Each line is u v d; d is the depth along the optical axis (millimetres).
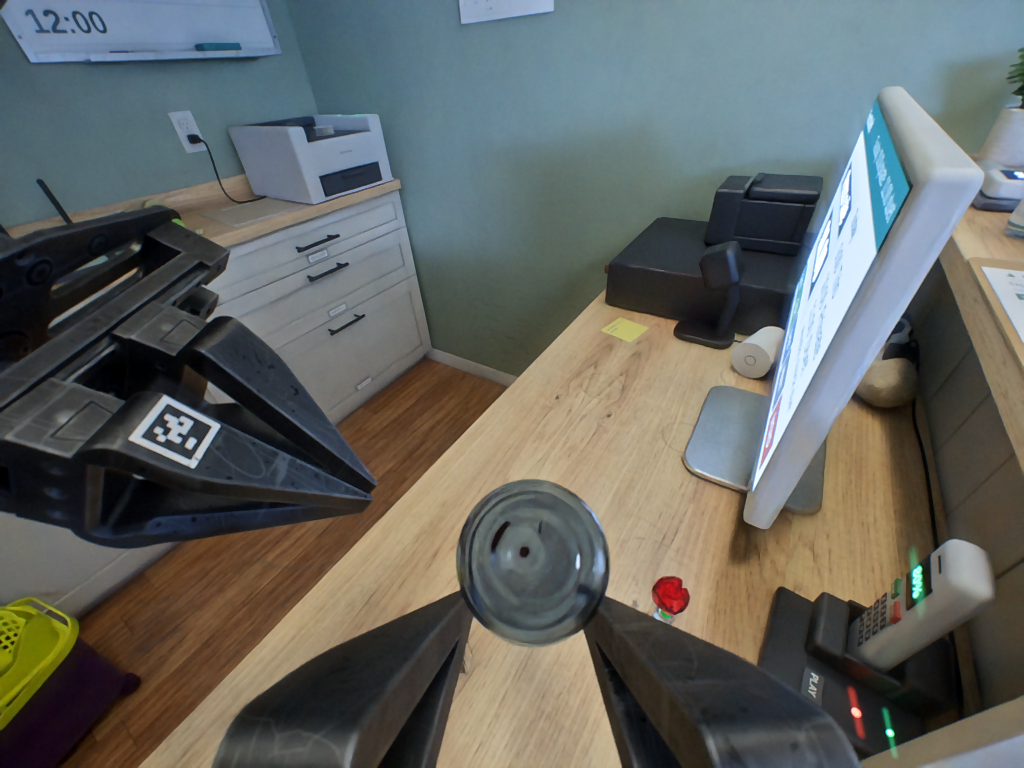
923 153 224
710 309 842
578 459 606
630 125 1084
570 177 1248
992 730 218
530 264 1509
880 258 225
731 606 434
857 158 477
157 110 1266
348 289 1592
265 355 139
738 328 832
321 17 1415
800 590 442
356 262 1576
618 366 781
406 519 543
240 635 1153
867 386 629
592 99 1099
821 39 817
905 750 274
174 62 1265
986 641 381
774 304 771
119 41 1151
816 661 374
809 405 289
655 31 950
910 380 604
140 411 101
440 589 467
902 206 214
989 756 221
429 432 1751
